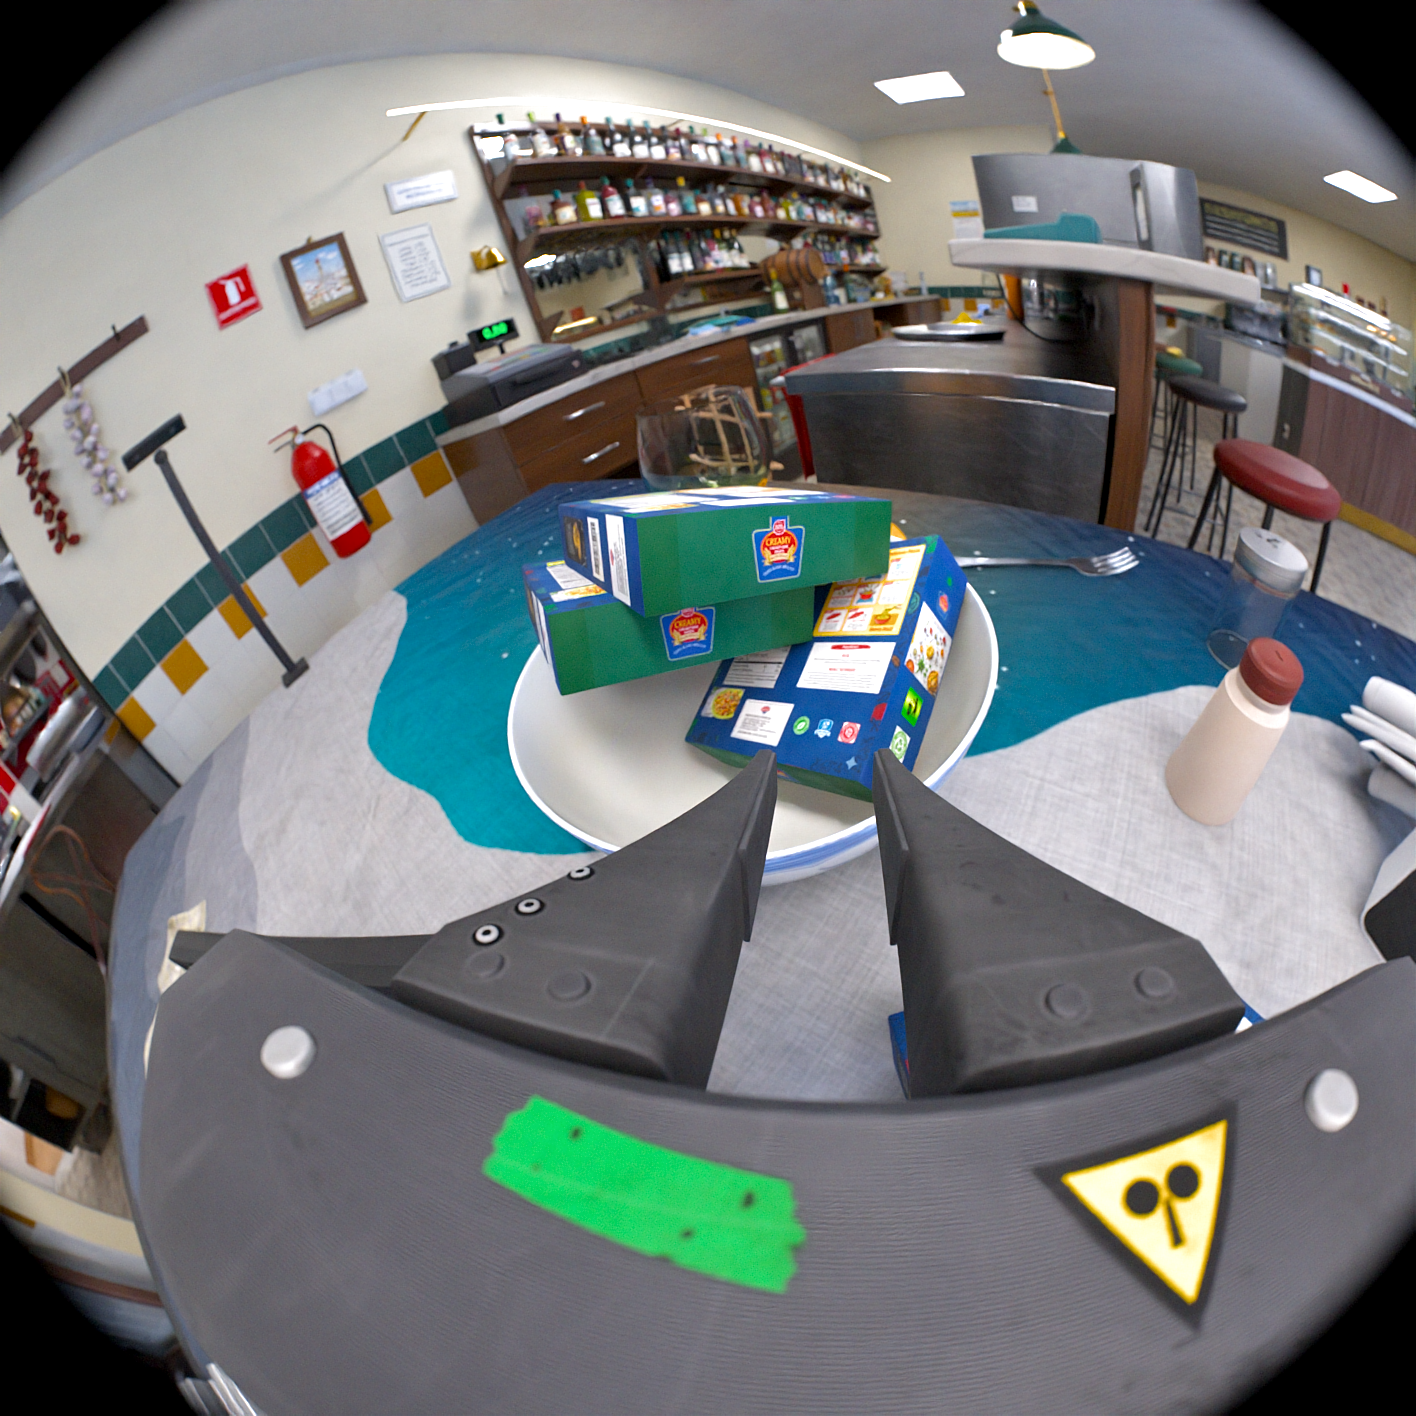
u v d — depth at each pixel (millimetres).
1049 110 1490
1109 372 528
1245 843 179
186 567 1011
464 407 1440
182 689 1083
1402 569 882
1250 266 1866
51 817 539
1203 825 200
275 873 359
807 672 247
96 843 711
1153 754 245
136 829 848
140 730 959
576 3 601
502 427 1339
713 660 235
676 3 721
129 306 465
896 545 243
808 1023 206
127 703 905
